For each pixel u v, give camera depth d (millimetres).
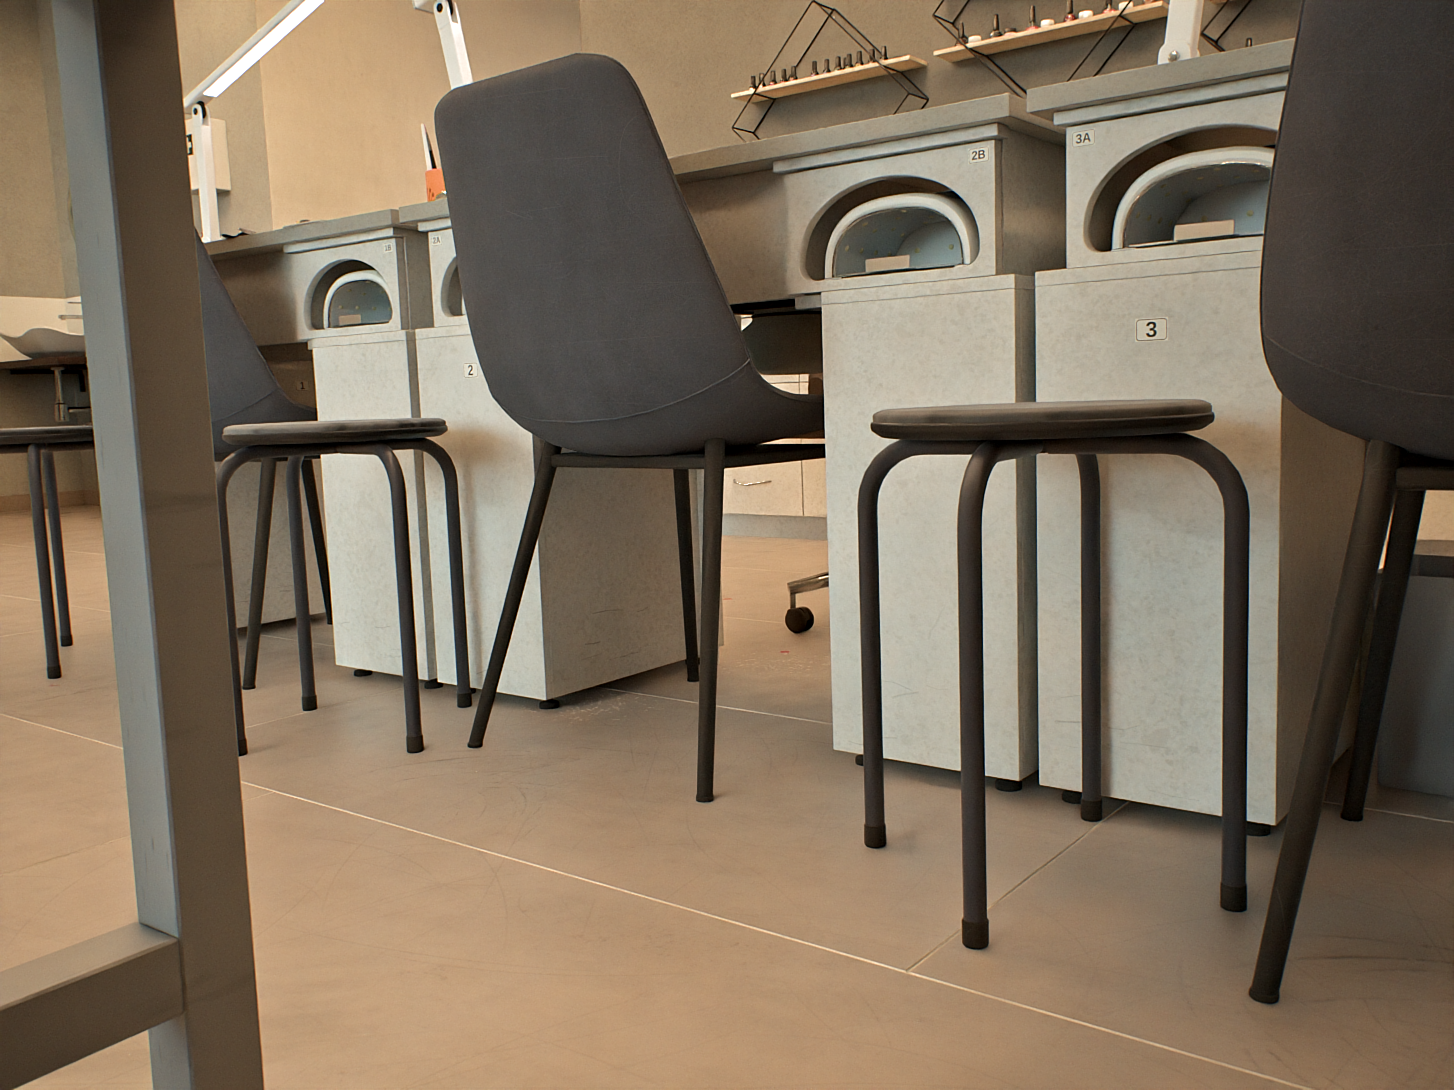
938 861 1278
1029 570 1454
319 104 5663
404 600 1717
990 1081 873
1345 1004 964
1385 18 831
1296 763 1343
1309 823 972
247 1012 661
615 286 1468
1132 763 1370
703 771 1493
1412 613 1415
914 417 1100
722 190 1676
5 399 6489
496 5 6453
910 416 1104
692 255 1442
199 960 638
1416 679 1423
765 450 1653
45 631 2318
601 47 4906
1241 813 1123
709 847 1340
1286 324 962
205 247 2329
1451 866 1224
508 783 1589
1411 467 978
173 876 626
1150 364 1309
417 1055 935
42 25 6518
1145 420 1040
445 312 1998
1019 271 1463
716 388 1494
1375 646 1285
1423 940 1068
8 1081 566
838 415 1549
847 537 1561
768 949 1090
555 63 1431
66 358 5944
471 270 1620
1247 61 1207
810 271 1606
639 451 1620
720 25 4553
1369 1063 882
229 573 1734
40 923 1207
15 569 4037
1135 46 3672
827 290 1556
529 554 1760
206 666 634
